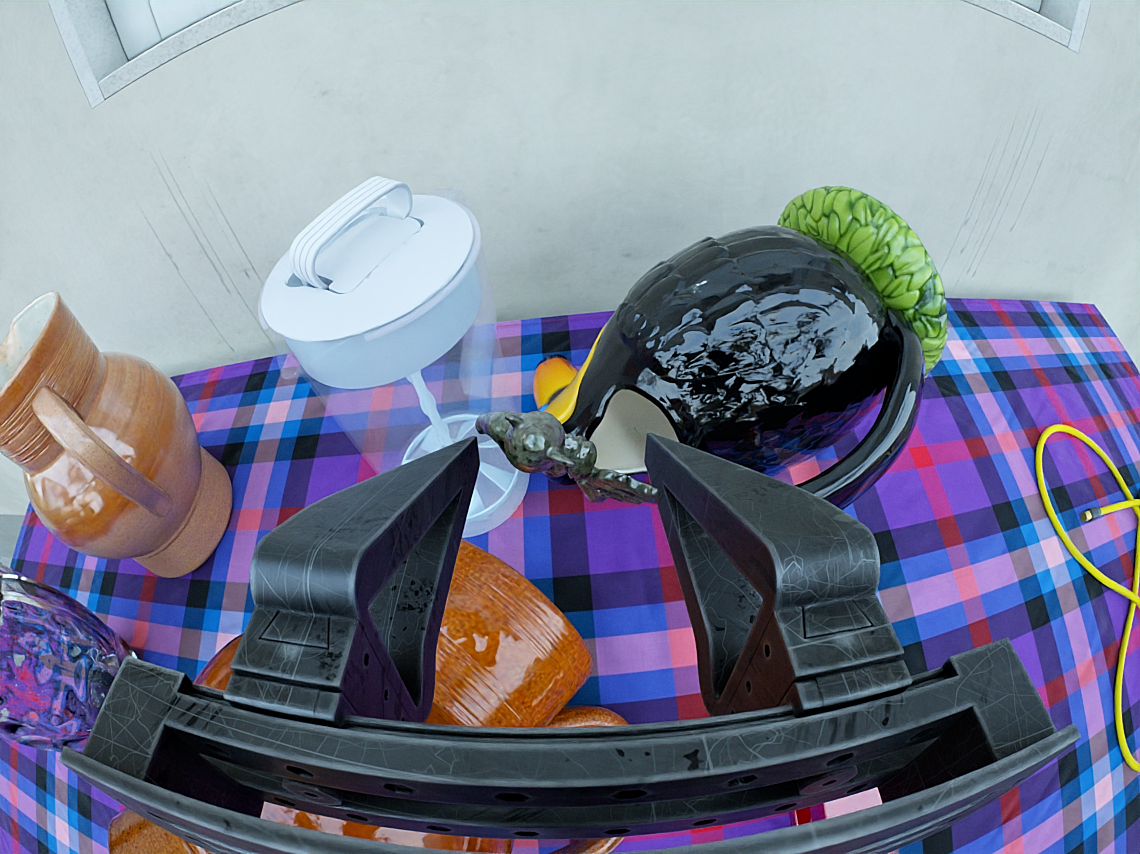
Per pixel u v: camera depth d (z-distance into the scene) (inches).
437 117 13.74
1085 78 9.87
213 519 14.00
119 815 4.73
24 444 7.57
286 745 2.05
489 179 15.82
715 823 2.73
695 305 10.32
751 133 14.66
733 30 11.70
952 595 11.89
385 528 3.20
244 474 16.13
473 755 2.15
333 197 15.55
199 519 13.39
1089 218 15.56
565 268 19.24
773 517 3.26
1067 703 9.00
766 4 10.88
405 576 4.35
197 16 10.12
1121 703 8.21
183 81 10.60
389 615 4.06
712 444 10.99
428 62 12.18
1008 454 14.22
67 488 8.71
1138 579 10.16
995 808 7.95
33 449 7.84
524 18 11.38
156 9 9.24
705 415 10.64
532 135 14.61
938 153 14.51
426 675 3.94
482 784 2.02
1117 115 10.55
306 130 13.28
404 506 3.58
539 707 8.53
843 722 2.18
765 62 12.51
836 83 12.84
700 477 4.13
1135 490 12.34
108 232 14.20
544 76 12.97
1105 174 13.25
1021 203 15.74
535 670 8.48
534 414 4.00
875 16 10.62
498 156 15.14
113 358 10.70
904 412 9.34
